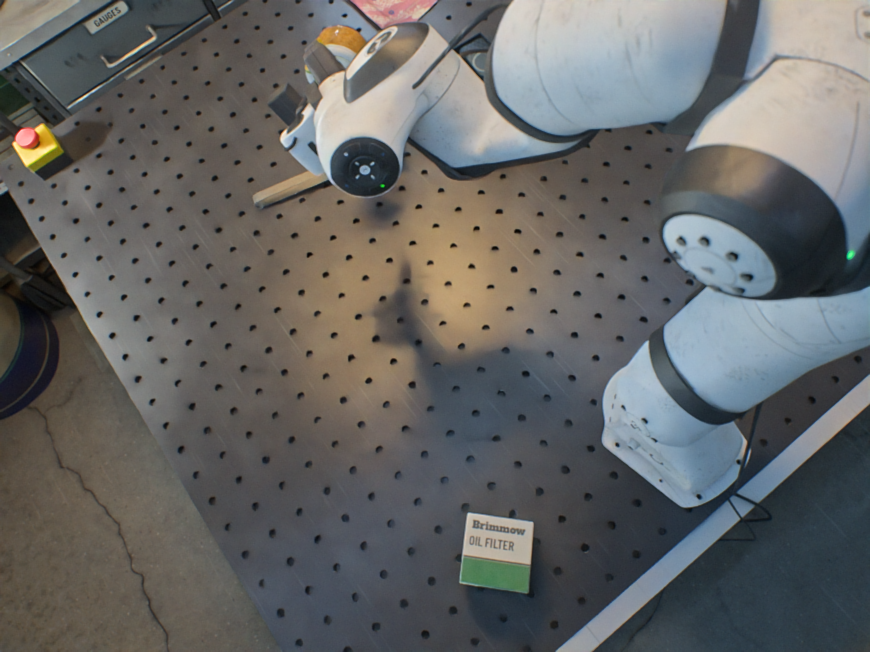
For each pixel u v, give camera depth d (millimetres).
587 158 1136
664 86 368
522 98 458
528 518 944
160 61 1307
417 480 977
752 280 351
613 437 961
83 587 1773
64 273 1161
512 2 459
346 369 1048
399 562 940
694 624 1599
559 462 966
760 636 1576
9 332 1804
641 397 624
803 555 1627
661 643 1592
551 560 921
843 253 343
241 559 963
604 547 920
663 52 355
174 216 1179
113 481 1866
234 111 1246
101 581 1774
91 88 1428
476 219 1116
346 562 948
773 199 322
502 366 1024
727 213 332
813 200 321
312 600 934
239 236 1151
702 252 356
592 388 999
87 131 1265
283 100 765
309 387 1044
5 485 1894
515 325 1045
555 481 957
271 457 1011
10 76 1597
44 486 1881
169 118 1256
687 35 348
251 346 1078
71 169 1238
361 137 609
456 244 1106
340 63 796
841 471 1685
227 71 1291
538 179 1131
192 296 1120
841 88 331
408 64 609
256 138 1219
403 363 1042
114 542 1807
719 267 355
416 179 1155
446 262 1095
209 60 1296
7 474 1904
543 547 928
